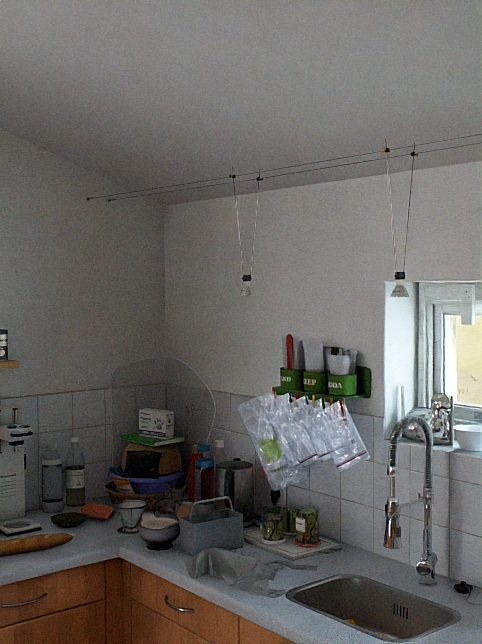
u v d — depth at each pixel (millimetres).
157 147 2961
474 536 2445
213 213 3396
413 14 1761
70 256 3395
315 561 2682
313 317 2959
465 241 2444
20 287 3263
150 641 2778
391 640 2077
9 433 2968
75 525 3078
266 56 2103
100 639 2857
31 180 3277
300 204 2989
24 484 3142
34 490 3321
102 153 3181
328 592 2505
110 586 2874
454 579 2508
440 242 2514
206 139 2766
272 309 3131
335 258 2862
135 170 3284
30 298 3292
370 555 2738
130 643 2881
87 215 3438
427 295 2759
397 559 2680
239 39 2052
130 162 3202
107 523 3125
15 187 3236
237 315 3297
